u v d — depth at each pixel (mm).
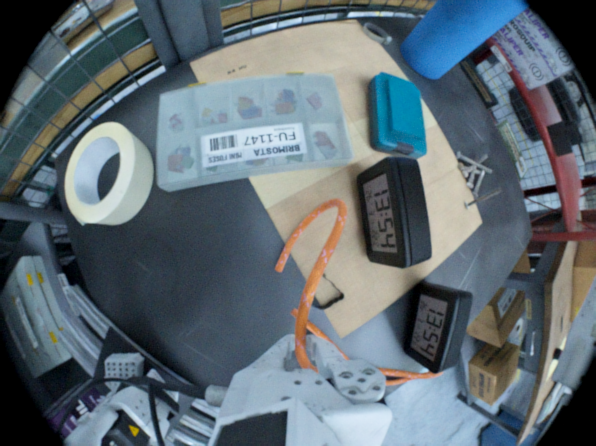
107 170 226
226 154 216
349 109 276
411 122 248
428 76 306
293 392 71
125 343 198
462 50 214
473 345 1126
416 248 194
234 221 252
